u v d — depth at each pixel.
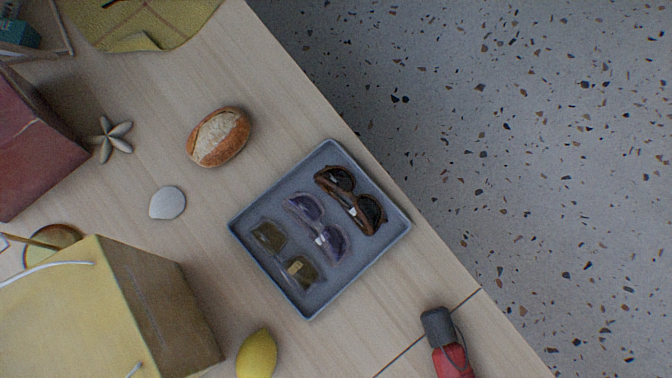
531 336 1.321
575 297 1.347
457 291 0.807
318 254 0.815
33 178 0.783
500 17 1.553
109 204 0.834
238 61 0.901
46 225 0.825
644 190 1.423
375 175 0.853
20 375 0.487
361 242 0.821
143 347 0.495
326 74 1.498
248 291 0.803
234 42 0.911
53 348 0.494
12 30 0.855
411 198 1.408
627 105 1.486
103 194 0.838
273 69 0.899
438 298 0.804
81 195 0.838
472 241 1.381
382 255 0.820
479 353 0.784
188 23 0.917
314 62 1.507
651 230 1.395
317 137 0.868
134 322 0.501
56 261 0.515
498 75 1.505
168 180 0.846
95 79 0.889
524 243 1.381
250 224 0.826
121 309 0.504
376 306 0.799
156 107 0.878
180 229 0.826
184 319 0.670
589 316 1.335
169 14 0.922
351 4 1.558
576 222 1.397
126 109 0.876
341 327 0.791
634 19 1.557
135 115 0.874
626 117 1.477
